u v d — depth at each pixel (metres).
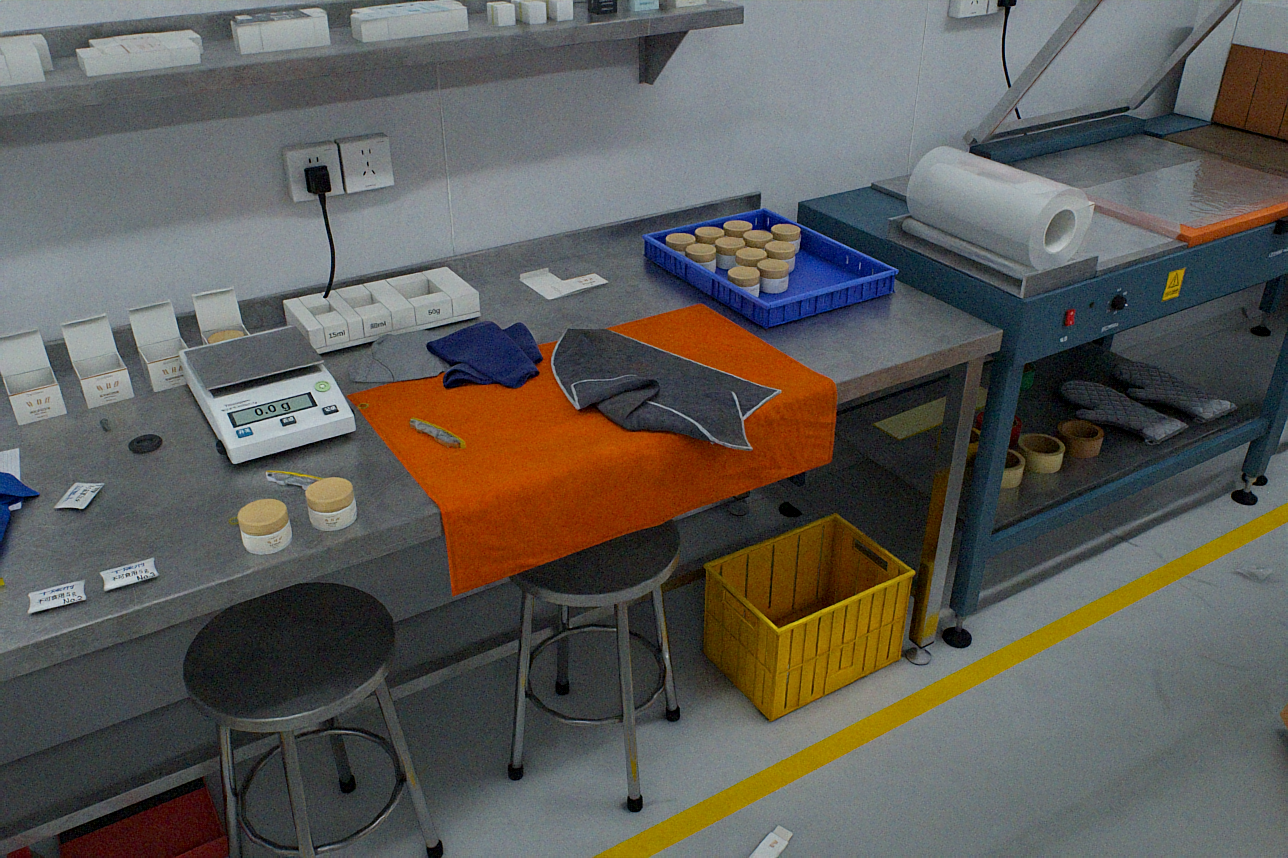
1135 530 2.662
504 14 1.771
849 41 2.343
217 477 1.493
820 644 2.100
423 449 1.552
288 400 1.565
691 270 2.037
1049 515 2.299
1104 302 2.020
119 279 1.773
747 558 2.321
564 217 2.162
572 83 2.045
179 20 1.644
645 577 1.740
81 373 1.691
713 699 2.176
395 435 1.586
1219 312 3.646
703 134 2.250
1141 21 2.809
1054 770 2.018
